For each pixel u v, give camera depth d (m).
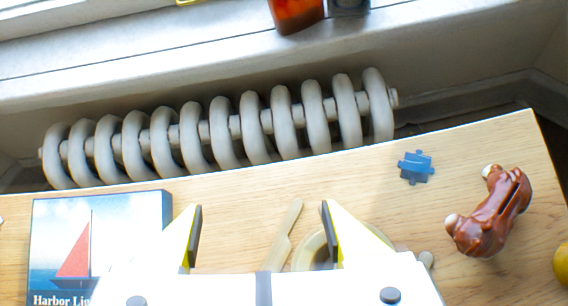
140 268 0.140
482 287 0.491
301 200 0.592
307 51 0.845
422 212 0.559
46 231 0.593
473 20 0.894
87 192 0.655
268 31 0.861
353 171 0.608
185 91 1.033
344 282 0.120
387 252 0.148
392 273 0.122
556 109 1.215
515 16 0.904
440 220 0.548
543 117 1.273
